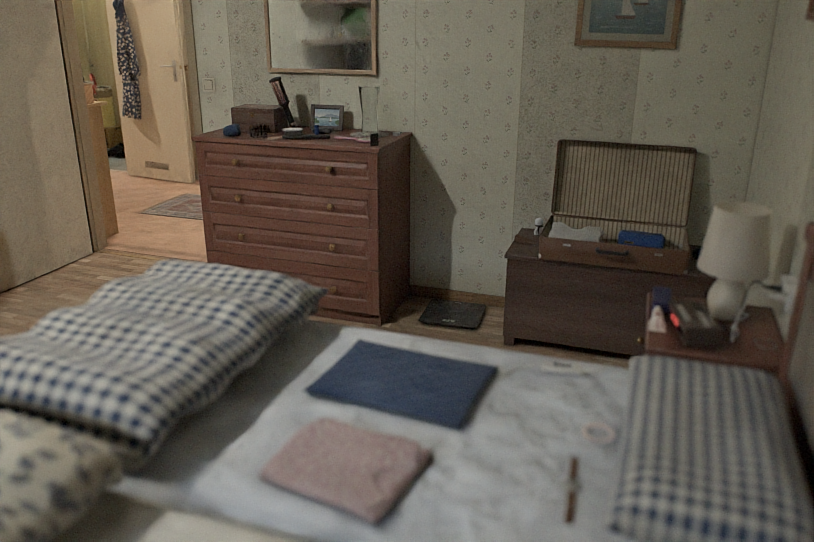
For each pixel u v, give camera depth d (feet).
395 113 11.494
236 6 11.796
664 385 5.097
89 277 13.267
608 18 9.900
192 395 5.155
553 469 4.943
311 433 5.204
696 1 9.503
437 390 5.827
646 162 10.373
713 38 9.585
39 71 12.666
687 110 10.006
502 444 5.250
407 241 12.042
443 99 11.149
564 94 10.505
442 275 12.194
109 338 5.685
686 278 9.313
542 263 9.961
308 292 6.968
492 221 11.559
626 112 10.295
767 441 4.388
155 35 19.377
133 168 21.442
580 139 10.647
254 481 4.814
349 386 5.884
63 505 3.983
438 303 11.939
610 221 10.493
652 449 4.364
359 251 10.819
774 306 7.350
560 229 10.145
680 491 4.028
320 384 5.937
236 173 11.088
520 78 10.642
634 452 4.404
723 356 6.354
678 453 4.304
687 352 6.431
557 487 4.751
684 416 4.712
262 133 10.836
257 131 10.813
